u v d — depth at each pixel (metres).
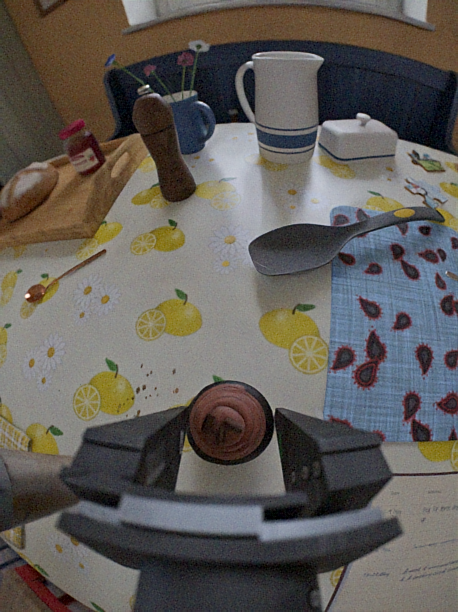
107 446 0.072
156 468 0.084
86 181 0.418
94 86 0.693
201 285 0.263
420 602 0.066
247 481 0.170
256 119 0.310
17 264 0.349
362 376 0.194
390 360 0.196
